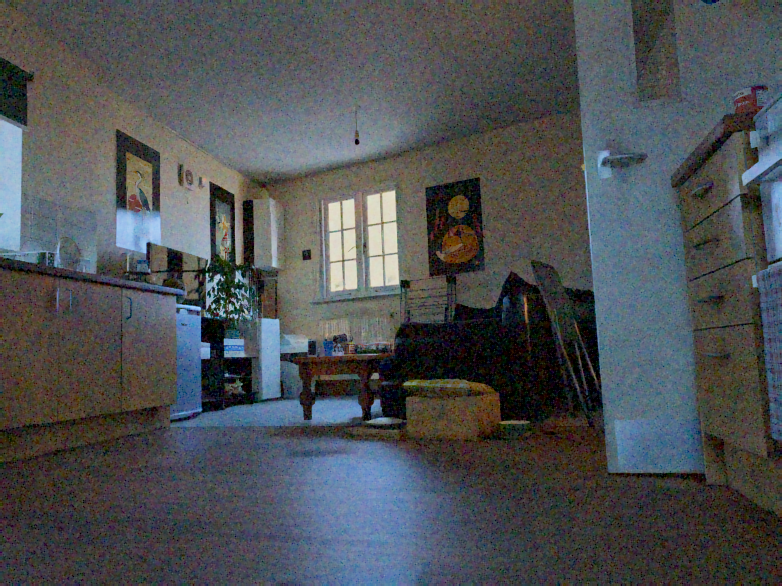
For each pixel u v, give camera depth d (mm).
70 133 4259
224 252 6782
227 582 1177
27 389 2958
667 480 1905
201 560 1316
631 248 2053
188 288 5553
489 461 2354
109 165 4930
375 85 5108
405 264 6714
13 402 2873
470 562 1230
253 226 7281
